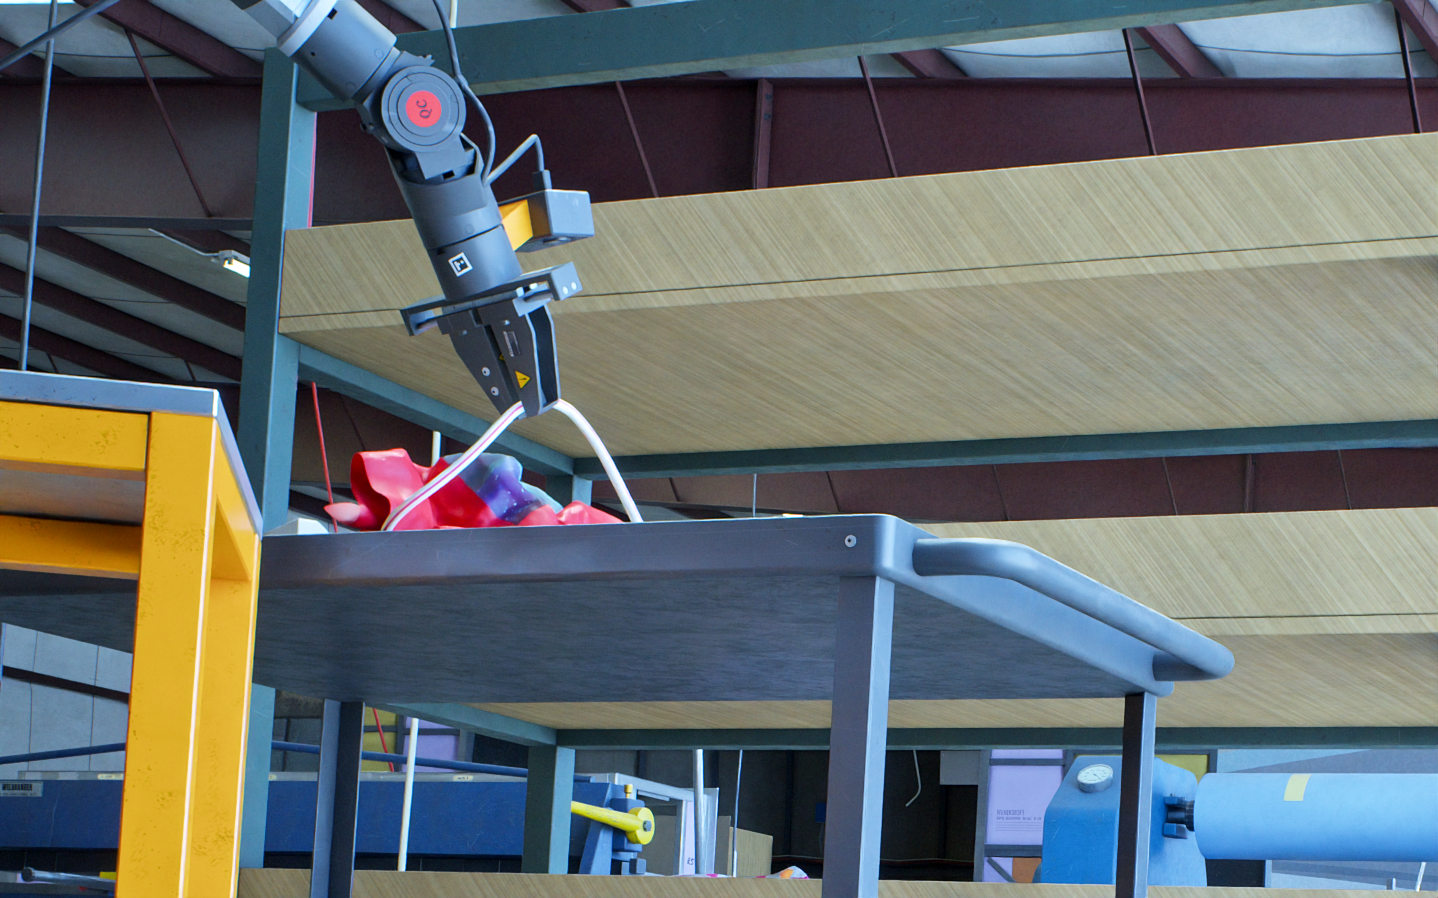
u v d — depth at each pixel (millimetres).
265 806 2863
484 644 2292
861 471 22561
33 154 16117
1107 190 2531
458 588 2034
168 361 25139
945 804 20505
